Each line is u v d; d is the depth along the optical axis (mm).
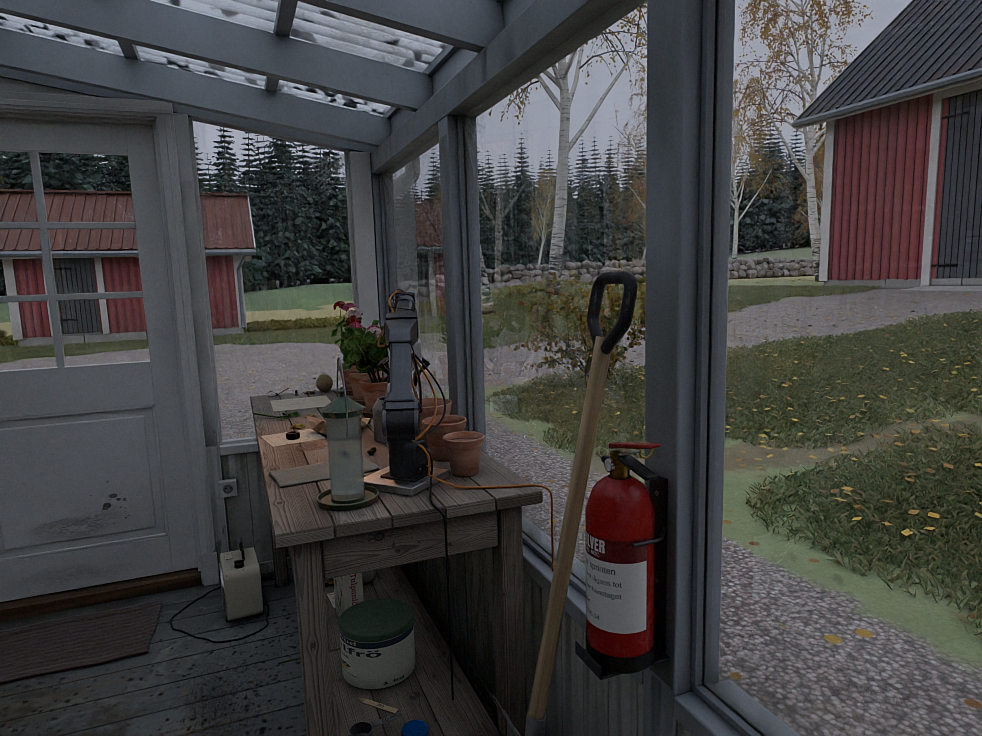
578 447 1184
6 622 2523
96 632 2416
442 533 1375
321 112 2568
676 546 1017
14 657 2270
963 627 2283
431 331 13871
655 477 932
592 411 1172
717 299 966
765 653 2164
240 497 2813
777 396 5494
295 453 1770
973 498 3281
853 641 2218
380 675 1685
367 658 1675
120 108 2447
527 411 5919
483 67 1568
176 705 1993
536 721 1210
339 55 2005
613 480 996
